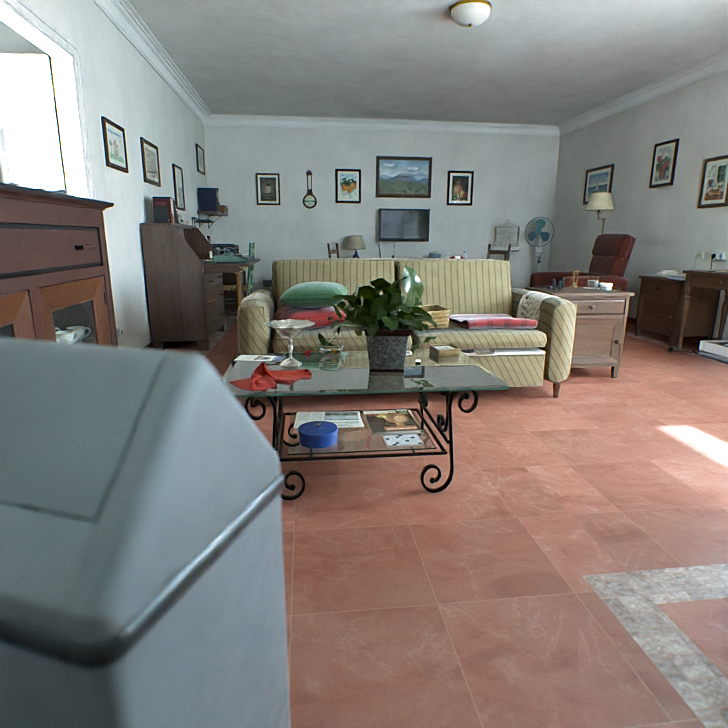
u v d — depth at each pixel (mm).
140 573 476
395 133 7290
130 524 471
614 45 4301
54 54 2908
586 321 3486
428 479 2087
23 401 565
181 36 4173
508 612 1342
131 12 3706
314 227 7482
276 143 7141
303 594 1407
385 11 3700
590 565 1537
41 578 459
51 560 465
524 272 8019
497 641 1244
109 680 455
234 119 6960
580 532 1712
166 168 5026
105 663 444
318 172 7300
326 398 3133
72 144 3093
